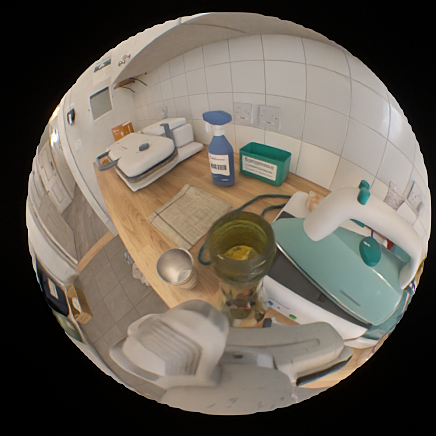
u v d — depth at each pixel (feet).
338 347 0.190
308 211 0.932
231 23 0.399
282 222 0.687
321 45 0.410
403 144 0.503
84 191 3.412
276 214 1.469
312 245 0.561
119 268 4.188
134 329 0.266
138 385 1.103
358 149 1.078
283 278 0.658
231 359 0.232
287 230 0.661
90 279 3.742
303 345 0.273
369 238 0.430
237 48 1.024
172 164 1.658
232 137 2.198
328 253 0.504
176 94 2.216
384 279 0.313
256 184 1.787
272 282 0.675
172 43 0.766
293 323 0.807
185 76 1.788
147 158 1.388
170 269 1.026
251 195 1.667
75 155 2.609
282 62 0.941
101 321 2.714
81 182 3.187
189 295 1.013
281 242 0.713
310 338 0.293
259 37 0.741
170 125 2.013
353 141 1.072
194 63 1.496
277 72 1.085
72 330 1.170
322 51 0.500
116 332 2.606
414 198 0.602
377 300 0.308
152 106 2.924
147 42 0.486
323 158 1.475
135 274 3.961
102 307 3.102
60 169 5.782
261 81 1.290
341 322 0.456
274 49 0.831
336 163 1.387
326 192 1.638
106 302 3.268
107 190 2.053
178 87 2.058
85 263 4.170
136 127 4.031
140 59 0.938
